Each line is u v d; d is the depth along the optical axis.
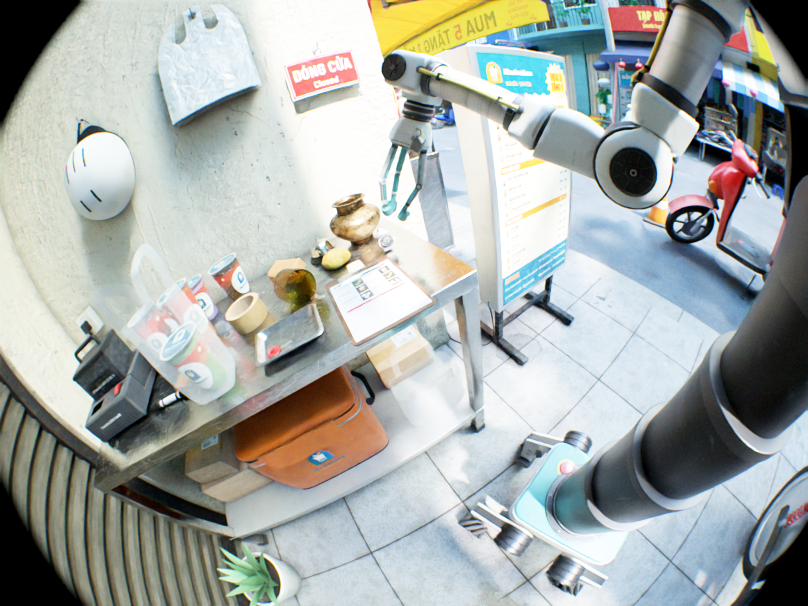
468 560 0.618
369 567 0.643
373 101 0.666
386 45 2.340
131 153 0.365
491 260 0.934
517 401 1.061
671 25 0.074
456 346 1.377
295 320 0.516
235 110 0.487
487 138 0.645
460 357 1.318
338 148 0.698
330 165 0.714
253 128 0.542
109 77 0.192
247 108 0.502
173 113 0.360
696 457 0.111
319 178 0.718
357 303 0.515
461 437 1.003
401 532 0.743
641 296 1.277
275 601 0.402
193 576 0.383
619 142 0.193
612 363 1.044
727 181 0.784
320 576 0.614
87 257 0.381
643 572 0.352
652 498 0.152
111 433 0.326
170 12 0.192
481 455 0.923
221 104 0.456
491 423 1.017
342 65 0.540
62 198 0.250
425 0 1.290
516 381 1.136
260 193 0.647
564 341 1.223
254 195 0.640
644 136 0.170
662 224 1.749
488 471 0.865
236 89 0.417
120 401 0.329
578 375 1.062
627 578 0.366
